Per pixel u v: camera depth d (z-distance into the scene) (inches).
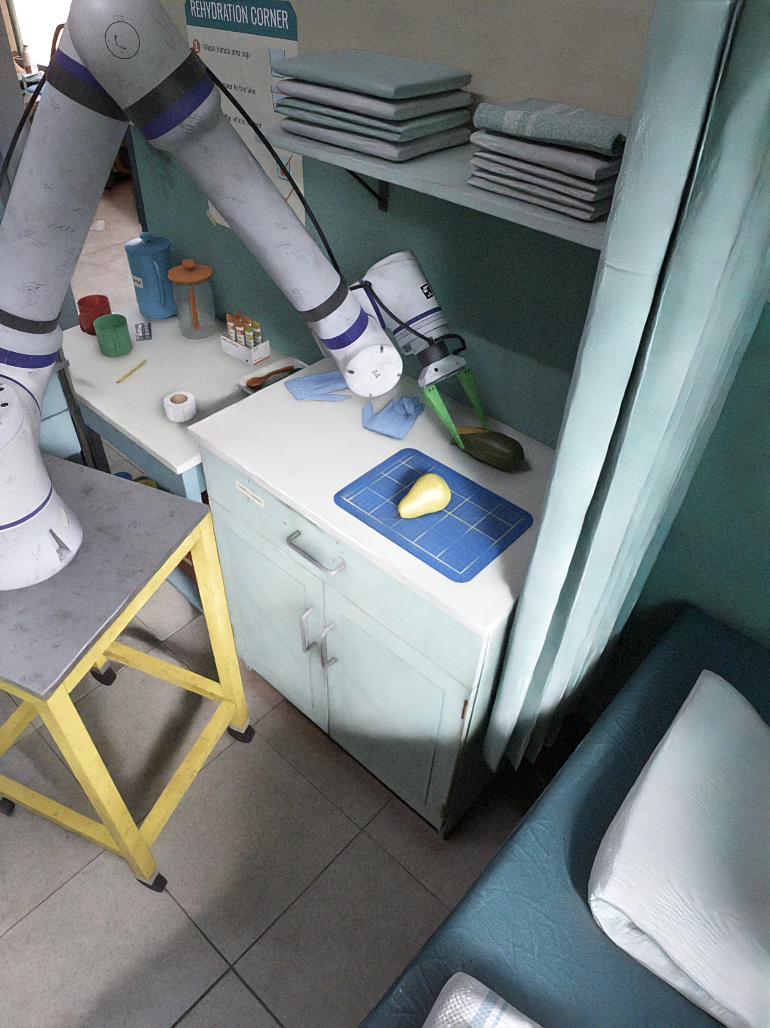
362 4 45.51
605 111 38.69
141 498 49.71
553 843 37.12
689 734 39.39
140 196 75.39
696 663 46.24
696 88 21.38
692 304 27.76
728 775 38.57
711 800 37.21
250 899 59.38
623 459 33.60
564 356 48.96
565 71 39.02
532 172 34.85
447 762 53.38
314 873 61.27
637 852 33.59
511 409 54.75
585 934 33.81
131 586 43.58
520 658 42.84
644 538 39.36
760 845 36.34
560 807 38.63
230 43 55.21
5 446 38.17
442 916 58.96
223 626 57.37
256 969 55.34
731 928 31.38
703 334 29.51
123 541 46.47
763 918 32.66
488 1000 29.10
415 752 56.09
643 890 32.09
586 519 36.20
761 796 38.40
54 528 43.53
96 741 69.81
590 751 41.29
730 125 23.38
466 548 45.09
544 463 52.18
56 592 42.95
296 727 72.04
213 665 77.29
